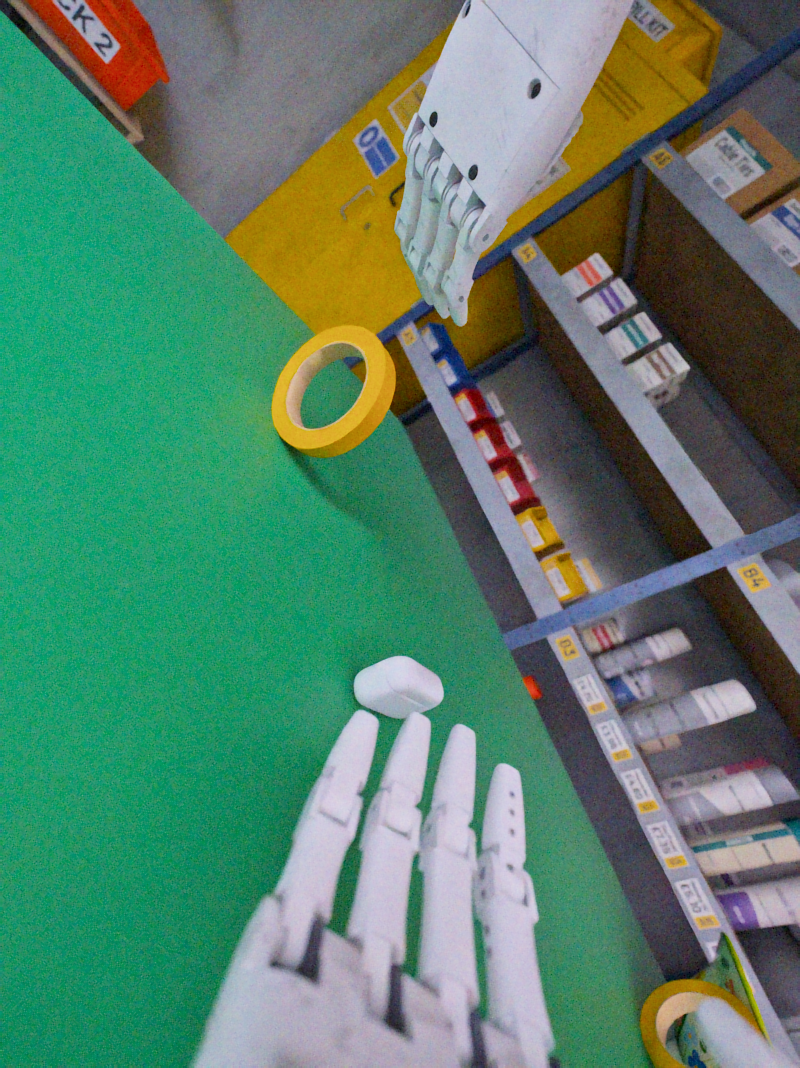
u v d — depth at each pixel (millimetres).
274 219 1623
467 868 122
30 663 123
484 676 553
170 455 218
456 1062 78
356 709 258
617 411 1120
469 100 193
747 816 1136
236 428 290
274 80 1394
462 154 203
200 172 1539
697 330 1249
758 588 814
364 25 1356
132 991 109
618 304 1043
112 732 133
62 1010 98
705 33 1133
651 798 829
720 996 441
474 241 215
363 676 255
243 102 1414
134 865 122
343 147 1527
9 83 247
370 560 392
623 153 1087
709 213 958
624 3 158
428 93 208
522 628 981
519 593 1473
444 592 575
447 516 1631
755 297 977
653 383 979
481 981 241
